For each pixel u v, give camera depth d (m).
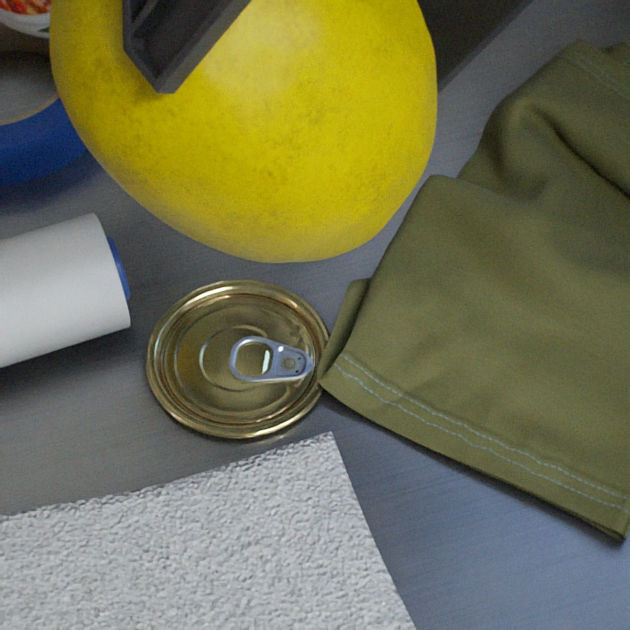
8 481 0.527
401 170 0.263
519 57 0.654
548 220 0.557
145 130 0.241
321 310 0.570
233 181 0.245
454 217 0.565
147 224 0.600
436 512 0.514
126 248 0.593
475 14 0.283
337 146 0.246
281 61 0.234
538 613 0.489
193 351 0.559
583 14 0.670
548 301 0.552
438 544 0.506
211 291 0.572
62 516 0.512
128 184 0.257
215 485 0.517
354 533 0.504
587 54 0.631
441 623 0.488
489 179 0.601
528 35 0.663
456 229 0.566
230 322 0.566
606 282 0.550
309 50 0.236
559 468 0.518
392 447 0.531
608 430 0.527
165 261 0.588
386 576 0.494
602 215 0.589
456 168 0.614
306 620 0.486
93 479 0.527
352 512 0.509
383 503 0.517
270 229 0.257
